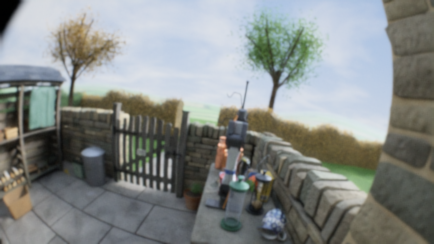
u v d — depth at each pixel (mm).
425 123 161
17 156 713
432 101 135
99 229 1085
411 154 198
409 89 196
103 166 1817
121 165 1981
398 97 243
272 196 1113
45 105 1082
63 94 3729
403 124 229
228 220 657
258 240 617
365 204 322
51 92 1142
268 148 1441
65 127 1813
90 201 1394
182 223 1622
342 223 399
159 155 1954
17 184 587
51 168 1380
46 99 1074
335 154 5899
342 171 4927
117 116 1821
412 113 199
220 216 750
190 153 2034
